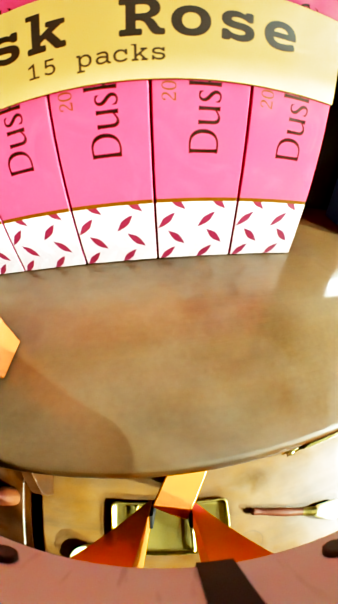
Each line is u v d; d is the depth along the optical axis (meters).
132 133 0.088
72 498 0.244
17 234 0.115
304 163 0.104
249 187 0.114
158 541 0.208
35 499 0.257
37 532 0.215
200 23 0.052
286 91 0.075
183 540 0.210
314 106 0.080
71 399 0.082
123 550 0.050
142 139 0.091
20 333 0.103
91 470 0.064
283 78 0.071
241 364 0.095
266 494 0.255
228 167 0.105
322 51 0.057
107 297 0.121
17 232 0.114
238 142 0.095
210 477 0.280
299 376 0.090
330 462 0.275
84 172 0.098
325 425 0.074
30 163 0.088
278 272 0.136
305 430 0.074
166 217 0.123
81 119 0.079
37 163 0.089
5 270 0.132
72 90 0.069
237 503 0.249
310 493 0.245
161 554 0.189
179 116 0.085
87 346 0.100
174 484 0.108
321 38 0.052
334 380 0.087
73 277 0.131
